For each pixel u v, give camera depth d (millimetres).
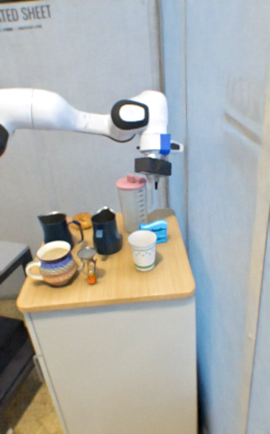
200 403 1261
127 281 849
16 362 1305
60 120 920
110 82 1438
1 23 1317
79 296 816
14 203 1683
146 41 1371
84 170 1618
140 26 1345
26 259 1228
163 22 1247
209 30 616
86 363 920
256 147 434
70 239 985
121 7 1312
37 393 1417
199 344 1133
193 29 746
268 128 386
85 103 1473
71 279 878
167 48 1209
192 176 928
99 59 1395
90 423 1051
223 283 693
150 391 985
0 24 1318
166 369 942
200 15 672
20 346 1363
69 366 923
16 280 1909
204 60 675
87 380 953
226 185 594
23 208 1698
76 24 1333
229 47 509
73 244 1007
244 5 431
